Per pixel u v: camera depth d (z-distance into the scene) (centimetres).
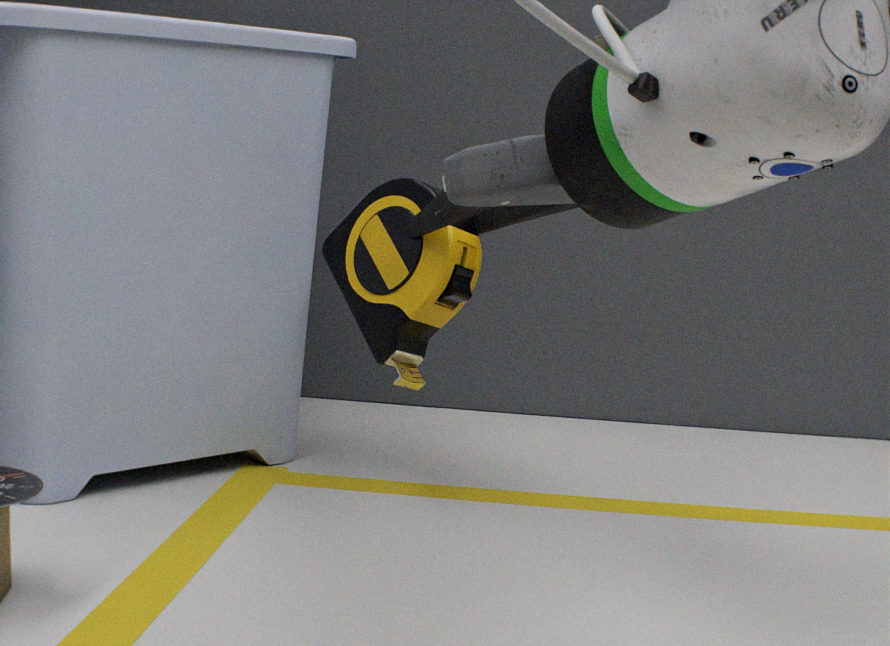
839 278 118.9
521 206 86.3
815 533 88.9
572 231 121.7
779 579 78.8
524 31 119.7
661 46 60.2
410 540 83.7
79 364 86.3
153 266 89.2
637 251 121.1
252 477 96.7
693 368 122.0
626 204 67.5
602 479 101.5
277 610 69.9
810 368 120.4
